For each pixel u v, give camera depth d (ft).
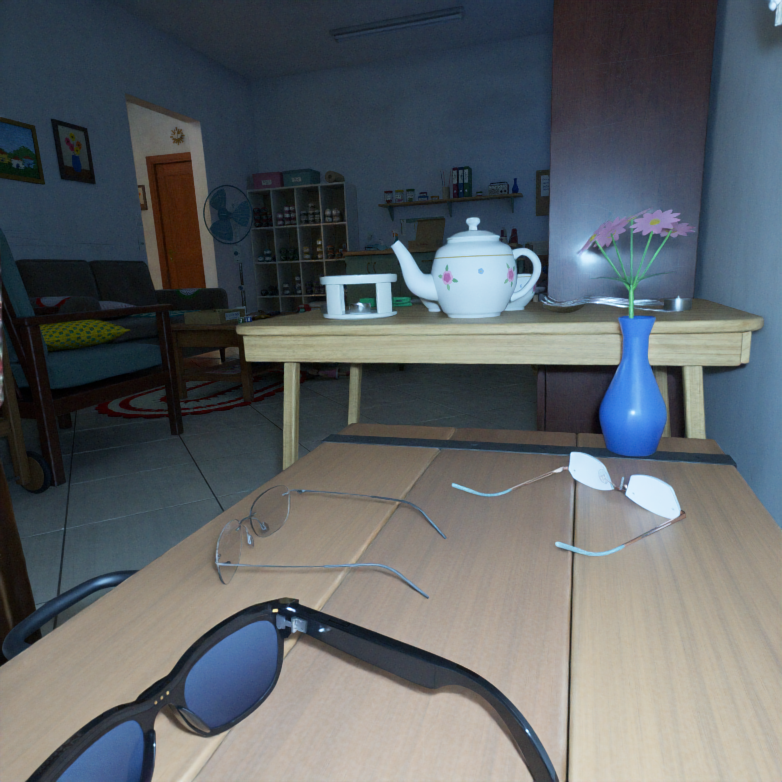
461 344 2.678
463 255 2.785
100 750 0.724
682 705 0.928
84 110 14.652
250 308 21.995
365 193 21.291
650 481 1.592
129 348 8.046
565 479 1.897
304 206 21.642
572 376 4.351
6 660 2.694
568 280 4.217
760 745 0.852
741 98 3.177
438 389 11.143
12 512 2.615
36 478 6.396
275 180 21.223
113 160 15.543
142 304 15.183
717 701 0.935
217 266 19.965
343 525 1.619
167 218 24.144
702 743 0.857
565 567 1.351
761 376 2.650
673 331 2.377
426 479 1.945
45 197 13.645
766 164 2.689
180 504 5.997
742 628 1.113
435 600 1.237
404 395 10.736
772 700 0.935
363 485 1.914
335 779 0.818
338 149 21.251
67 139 14.135
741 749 0.846
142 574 1.401
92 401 7.140
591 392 4.334
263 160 22.210
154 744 0.781
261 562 1.432
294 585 1.320
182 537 5.234
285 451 3.311
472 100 19.543
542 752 0.775
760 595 1.217
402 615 1.189
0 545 2.560
